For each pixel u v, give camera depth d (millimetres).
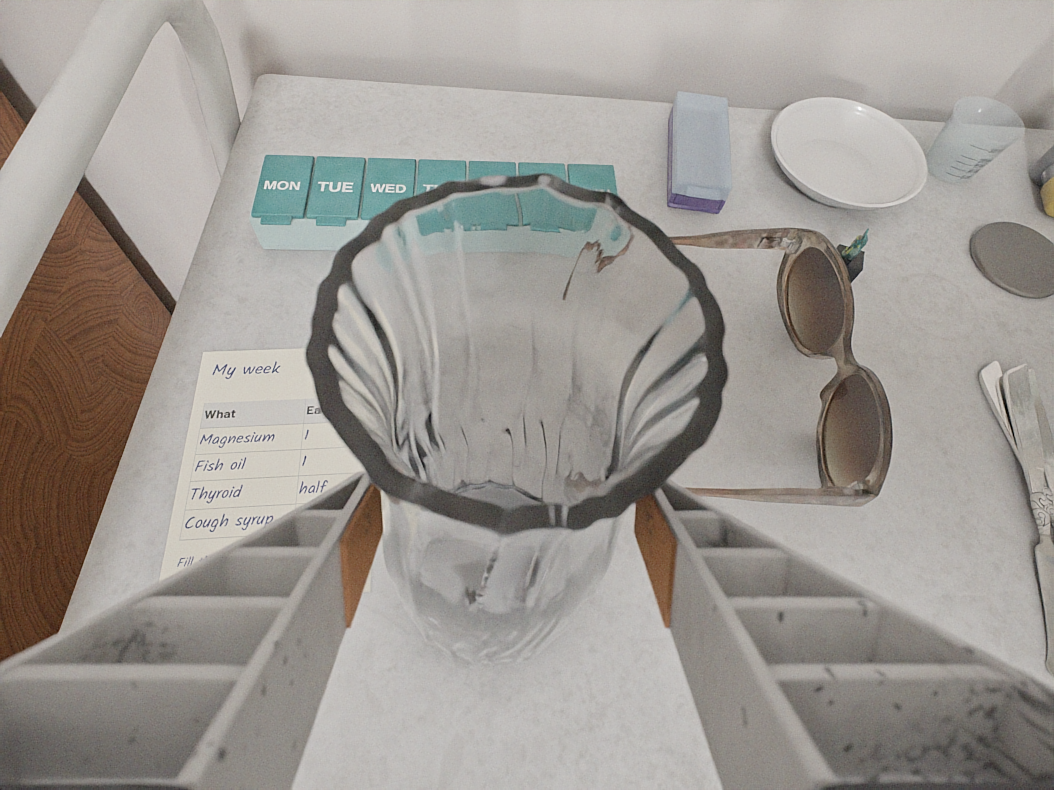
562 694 255
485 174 355
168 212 589
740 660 76
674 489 126
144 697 72
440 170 355
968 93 455
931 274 379
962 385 341
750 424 321
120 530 276
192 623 85
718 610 85
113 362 600
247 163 389
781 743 65
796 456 314
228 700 67
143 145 519
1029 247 386
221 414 305
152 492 285
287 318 335
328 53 441
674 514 113
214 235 359
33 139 221
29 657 74
